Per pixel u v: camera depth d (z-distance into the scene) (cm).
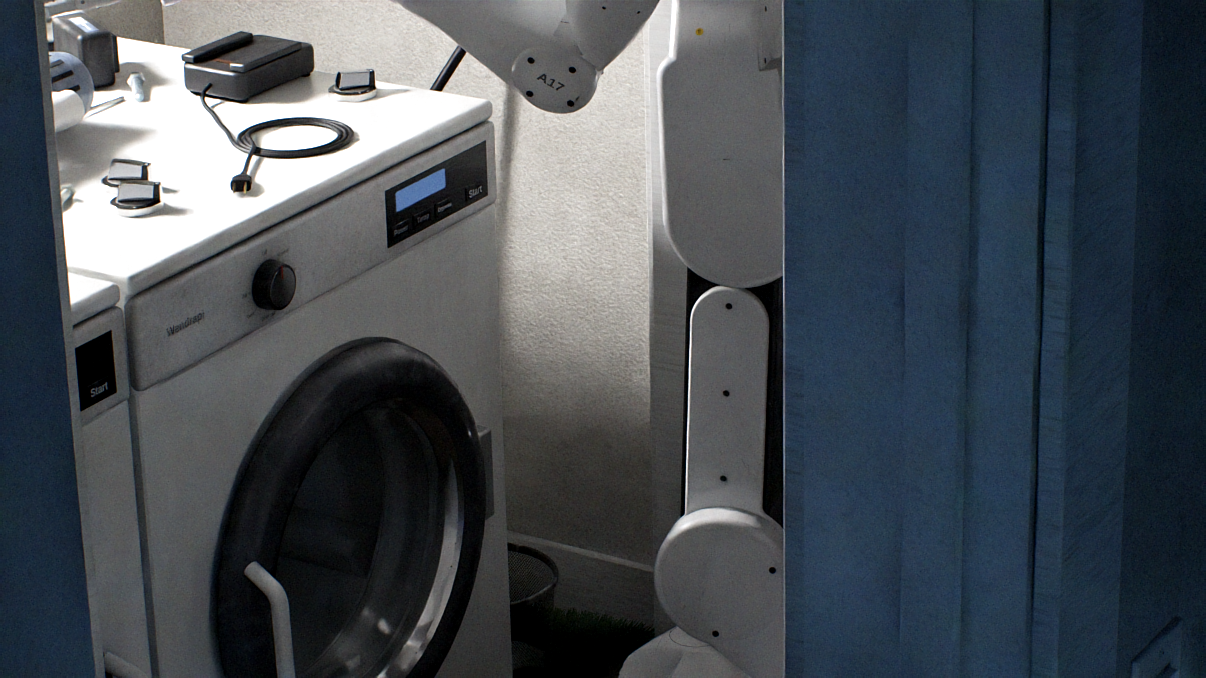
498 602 413.7
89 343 332.5
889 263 175.1
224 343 352.5
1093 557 180.6
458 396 388.0
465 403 389.9
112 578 344.0
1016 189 169.3
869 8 170.4
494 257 397.7
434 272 386.8
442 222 385.2
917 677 182.1
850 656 185.5
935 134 169.5
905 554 179.6
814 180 175.8
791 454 183.5
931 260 172.3
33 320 91.2
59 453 93.6
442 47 450.7
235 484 361.5
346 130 380.4
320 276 365.7
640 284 446.3
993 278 171.9
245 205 356.7
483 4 320.7
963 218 170.6
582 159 444.3
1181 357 191.8
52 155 238.0
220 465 357.0
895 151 172.5
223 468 357.6
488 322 399.3
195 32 474.0
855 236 175.7
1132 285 178.0
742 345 341.8
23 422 91.1
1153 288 185.7
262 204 356.9
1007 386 173.7
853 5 170.8
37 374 91.7
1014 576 177.6
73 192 359.6
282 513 360.5
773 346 342.3
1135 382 186.0
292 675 359.9
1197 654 204.6
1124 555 189.7
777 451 350.2
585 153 443.7
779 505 353.1
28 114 89.7
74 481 94.7
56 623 94.4
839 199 175.4
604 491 462.1
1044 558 176.7
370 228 372.5
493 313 399.9
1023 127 167.8
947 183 170.2
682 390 411.1
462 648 408.2
